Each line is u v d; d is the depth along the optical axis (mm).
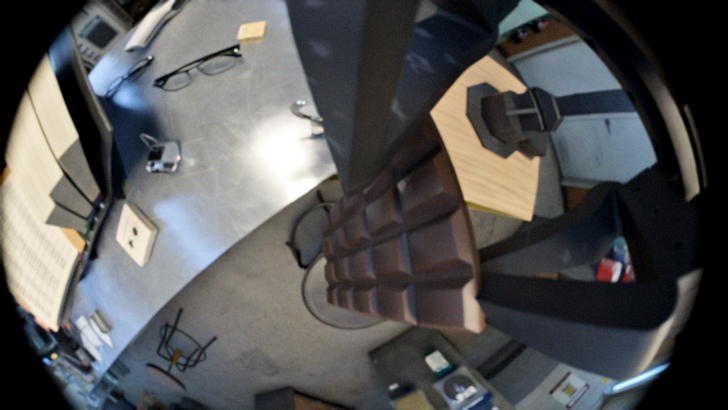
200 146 217
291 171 251
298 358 1433
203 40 169
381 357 1442
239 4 159
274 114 233
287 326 1356
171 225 222
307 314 1371
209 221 237
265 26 184
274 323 1330
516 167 426
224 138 223
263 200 250
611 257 591
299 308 1350
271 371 1408
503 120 319
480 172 398
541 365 1406
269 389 1453
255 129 231
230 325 1257
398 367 1256
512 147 402
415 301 60
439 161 52
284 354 1398
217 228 241
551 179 1801
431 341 1340
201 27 156
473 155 387
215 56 156
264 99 225
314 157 255
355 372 1601
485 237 1609
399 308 63
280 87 227
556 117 215
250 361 1345
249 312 1275
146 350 1044
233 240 249
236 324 1266
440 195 51
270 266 1258
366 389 1714
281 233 1240
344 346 1497
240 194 242
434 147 56
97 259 168
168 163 183
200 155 219
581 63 532
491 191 414
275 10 185
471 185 397
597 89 567
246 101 220
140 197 200
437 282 52
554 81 1075
